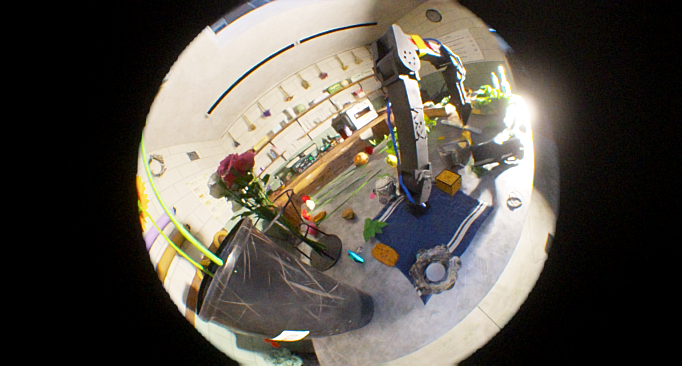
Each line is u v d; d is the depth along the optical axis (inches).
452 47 30.52
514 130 7.74
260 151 77.28
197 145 38.87
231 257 2.18
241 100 50.96
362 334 5.54
